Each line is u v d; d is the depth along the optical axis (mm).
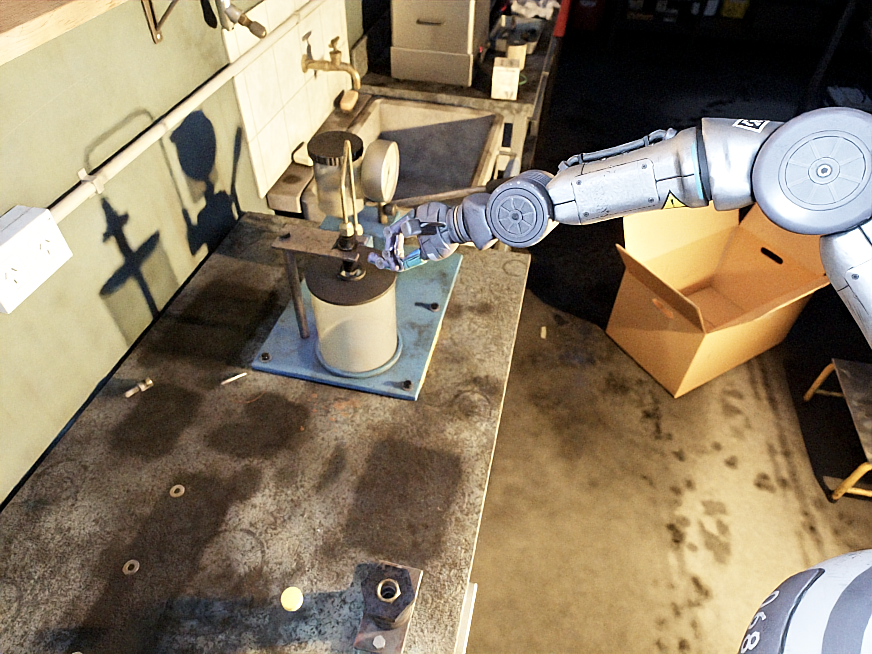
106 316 993
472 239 542
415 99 1922
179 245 1160
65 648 712
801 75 4265
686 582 1667
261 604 751
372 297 895
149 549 800
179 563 787
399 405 979
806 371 2239
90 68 868
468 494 865
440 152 1925
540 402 2114
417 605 753
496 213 511
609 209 480
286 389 999
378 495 862
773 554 1729
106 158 930
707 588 1656
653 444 1995
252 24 1094
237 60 1222
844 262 400
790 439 2018
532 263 2678
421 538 816
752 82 4162
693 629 1579
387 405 979
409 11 1784
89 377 978
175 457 902
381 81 1954
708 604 1625
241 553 798
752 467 1937
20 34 533
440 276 1198
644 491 1869
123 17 913
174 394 988
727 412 2095
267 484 872
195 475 881
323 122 1739
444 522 834
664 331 2059
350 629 732
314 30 1569
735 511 1824
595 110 3806
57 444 915
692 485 1886
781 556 1725
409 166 1987
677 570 1691
